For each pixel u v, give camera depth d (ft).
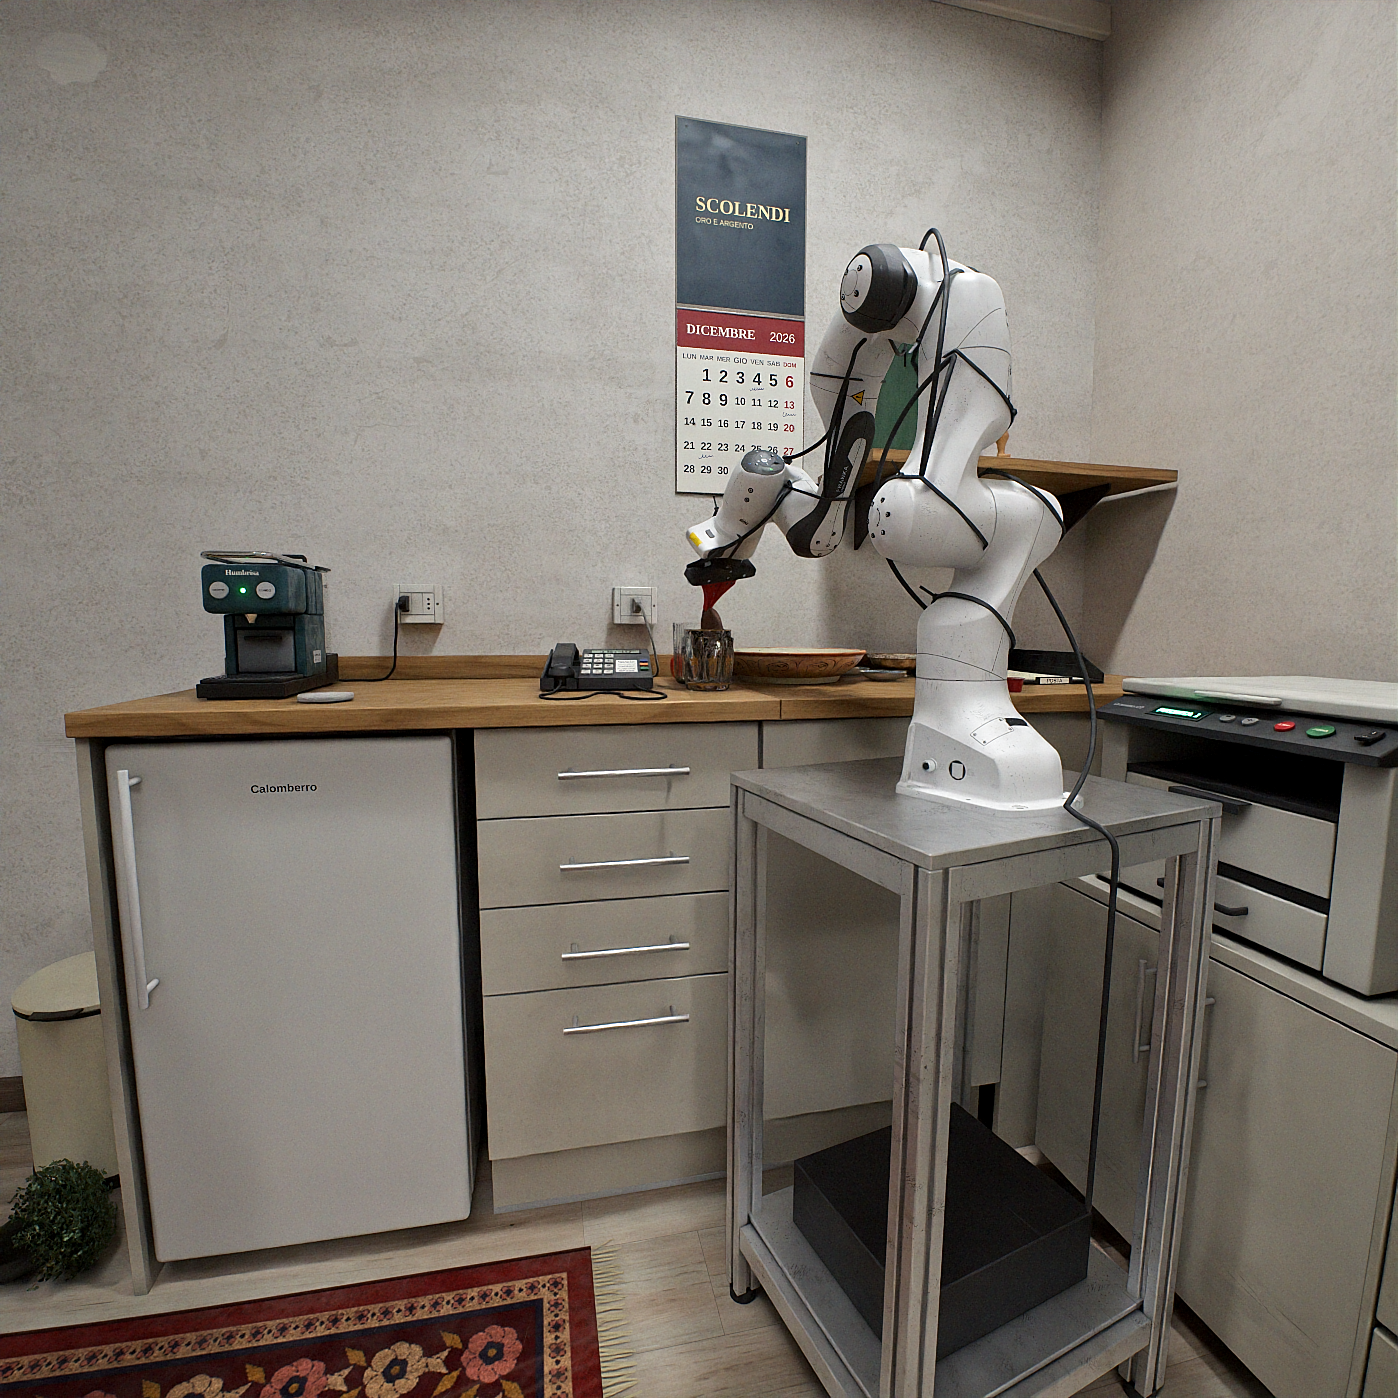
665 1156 4.281
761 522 4.026
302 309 4.771
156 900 3.369
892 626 5.941
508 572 5.234
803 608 5.756
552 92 4.975
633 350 5.273
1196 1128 3.235
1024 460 4.970
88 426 4.562
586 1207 4.135
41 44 4.289
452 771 3.650
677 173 5.204
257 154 4.618
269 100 4.601
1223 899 3.193
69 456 4.555
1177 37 5.161
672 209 5.234
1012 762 2.644
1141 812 2.640
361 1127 3.685
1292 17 4.337
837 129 5.441
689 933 3.949
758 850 3.308
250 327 4.713
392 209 4.830
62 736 4.701
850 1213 3.095
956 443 2.760
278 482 4.844
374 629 5.071
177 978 3.422
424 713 3.471
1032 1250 2.935
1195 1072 2.880
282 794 3.449
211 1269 3.664
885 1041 4.292
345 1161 3.683
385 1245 3.848
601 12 4.991
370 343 4.884
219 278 4.644
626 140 5.116
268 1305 3.453
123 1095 3.394
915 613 5.976
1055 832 2.388
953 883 2.207
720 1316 3.466
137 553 4.697
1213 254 4.968
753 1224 3.455
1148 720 3.503
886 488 2.808
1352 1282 2.564
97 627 4.686
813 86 5.369
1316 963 2.790
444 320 4.972
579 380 5.211
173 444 4.681
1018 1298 2.929
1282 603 4.572
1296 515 4.468
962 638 2.835
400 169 4.815
